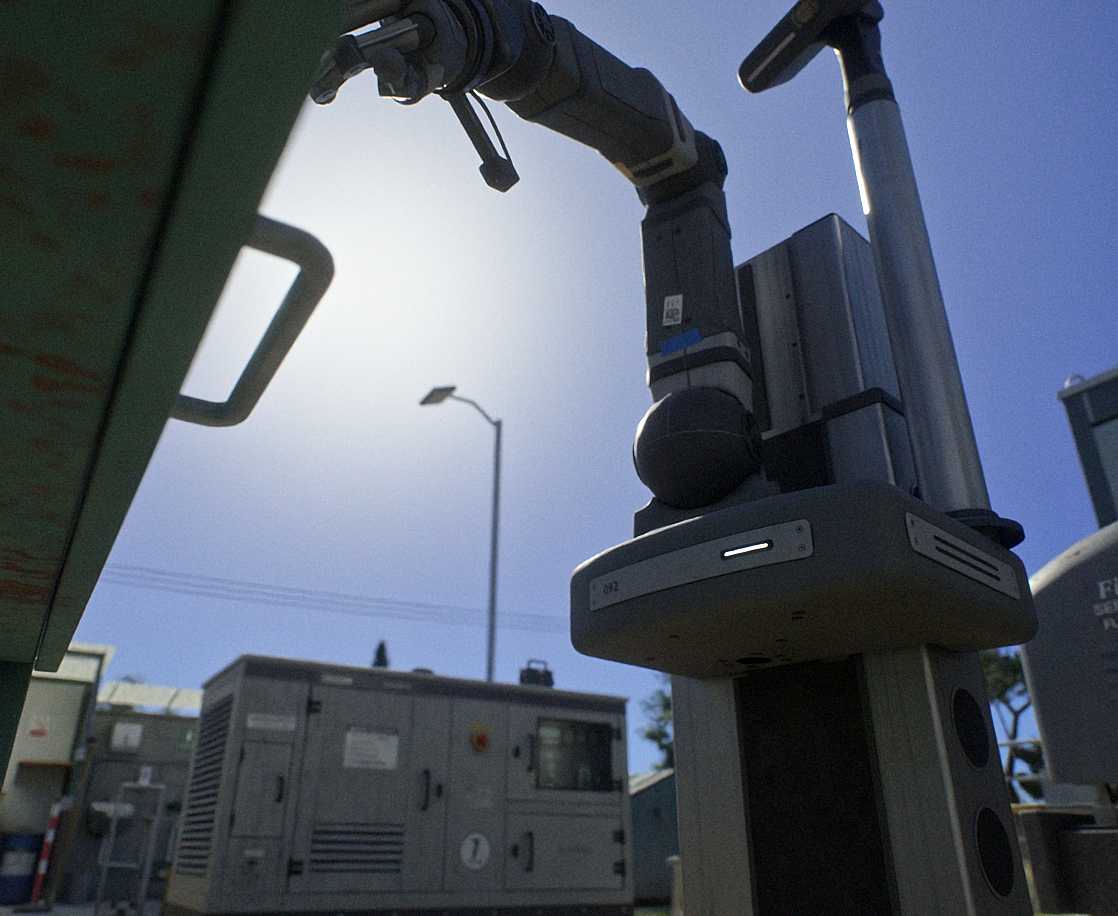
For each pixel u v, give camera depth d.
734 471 0.743
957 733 0.677
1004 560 0.671
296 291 0.296
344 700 3.760
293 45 0.136
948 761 0.652
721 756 0.794
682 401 0.758
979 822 0.655
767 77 0.980
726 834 0.766
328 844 3.516
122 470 0.290
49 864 8.464
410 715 3.890
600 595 0.700
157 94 0.150
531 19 0.610
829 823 0.700
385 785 3.718
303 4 0.129
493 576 7.979
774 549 0.587
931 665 0.684
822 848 0.698
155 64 0.144
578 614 0.729
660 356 0.841
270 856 3.386
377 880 3.559
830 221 0.894
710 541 0.624
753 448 0.756
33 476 0.306
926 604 0.579
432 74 0.491
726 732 0.798
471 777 3.932
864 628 0.640
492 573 7.993
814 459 0.815
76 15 0.136
